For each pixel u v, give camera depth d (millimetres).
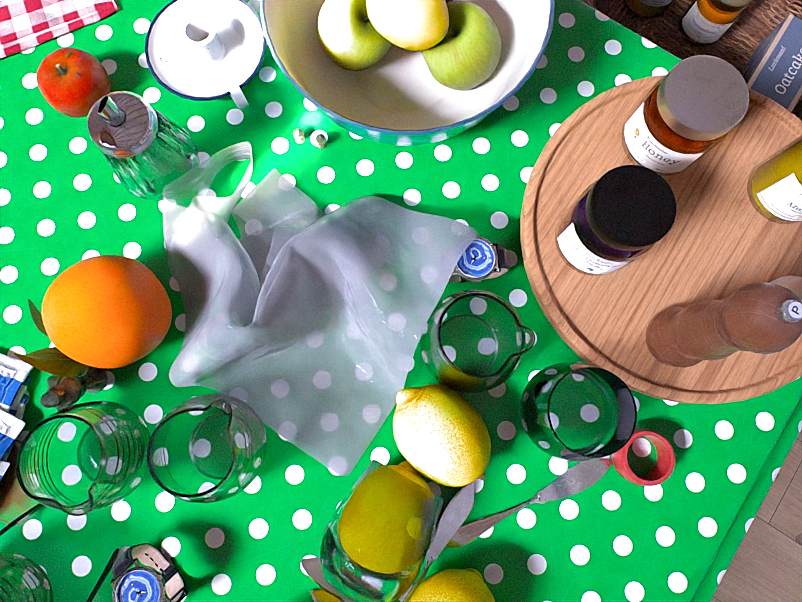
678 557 534
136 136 476
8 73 611
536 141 602
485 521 534
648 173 454
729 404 558
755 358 527
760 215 550
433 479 497
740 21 947
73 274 487
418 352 564
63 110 574
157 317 506
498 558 533
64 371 511
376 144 600
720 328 421
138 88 609
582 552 534
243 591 527
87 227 583
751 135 564
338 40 543
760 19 946
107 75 586
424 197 591
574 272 540
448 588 473
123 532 535
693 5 896
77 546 532
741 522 571
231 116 604
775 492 1267
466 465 485
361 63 562
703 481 545
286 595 526
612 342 529
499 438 551
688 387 522
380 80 605
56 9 618
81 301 473
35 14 617
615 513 540
